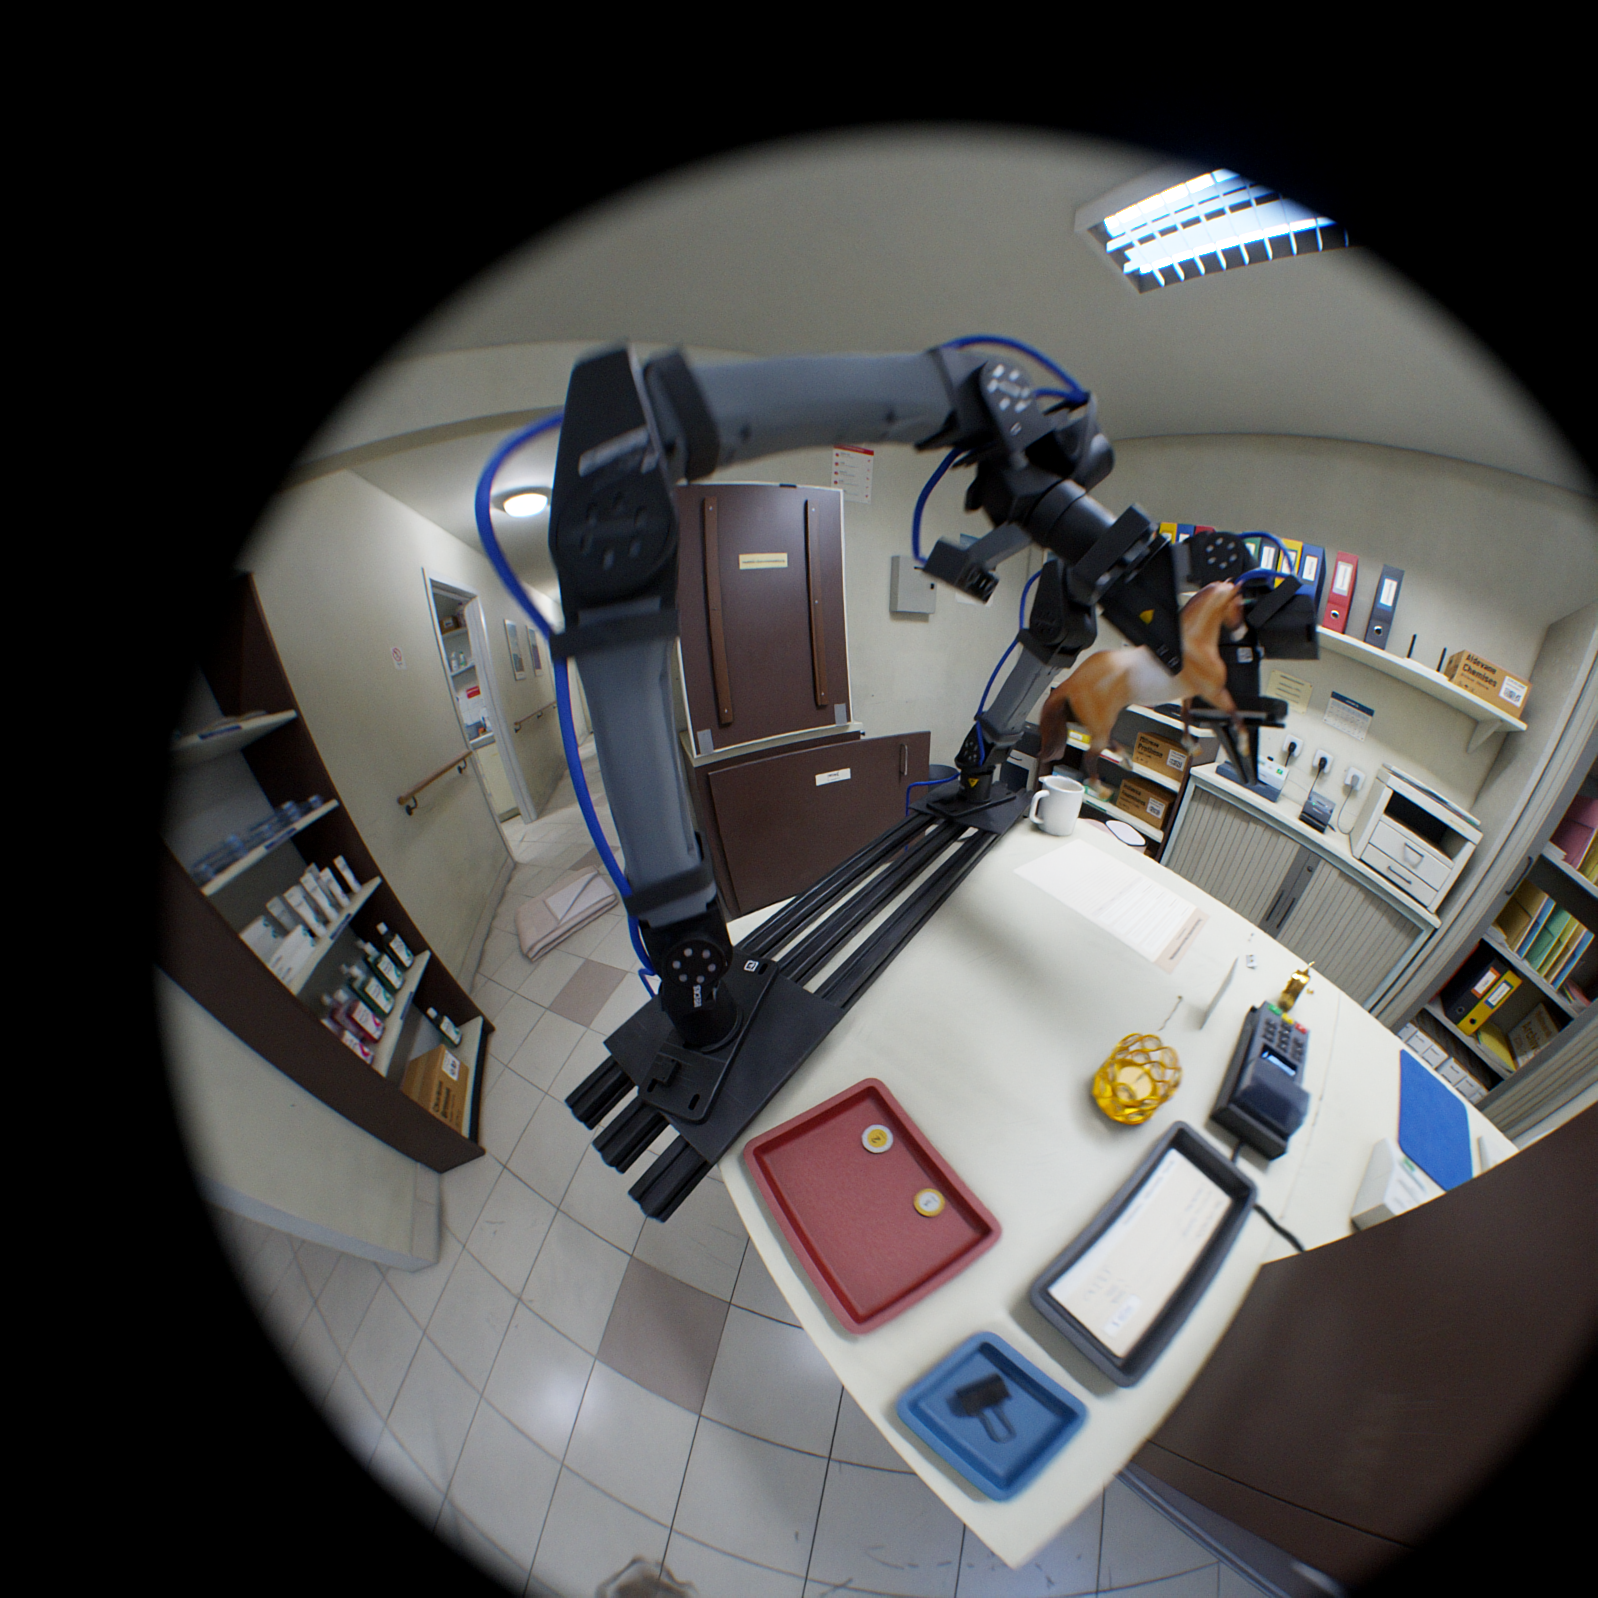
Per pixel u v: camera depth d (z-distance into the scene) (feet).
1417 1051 2.823
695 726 3.341
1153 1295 0.653
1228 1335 0.512
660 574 0.392
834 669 3.982
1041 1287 0.665
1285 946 4.284
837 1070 1.190
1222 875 4.882
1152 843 6.520
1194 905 2.031
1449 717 2.064
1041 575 1.332
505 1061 2.924
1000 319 1.365
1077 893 2.015
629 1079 0.997
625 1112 0.861
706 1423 1.124
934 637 6.260
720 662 3.141
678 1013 0.863
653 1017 1.109
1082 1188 0.927
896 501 4.215
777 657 3.526
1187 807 4.948
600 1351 1.267
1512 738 1.347
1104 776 7.247
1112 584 0.685
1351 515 1.833
